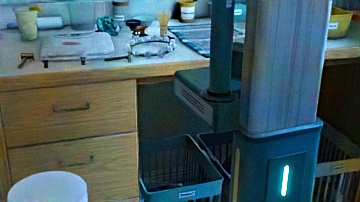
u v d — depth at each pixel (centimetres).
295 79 111.2
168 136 246.0
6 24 198.1
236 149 117.8
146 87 231.4
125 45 179.1
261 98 109.3
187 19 212.9
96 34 181.3
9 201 39.6
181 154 252.9
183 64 161.1
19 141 154.2
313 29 107.8
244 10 218.6
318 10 106.4
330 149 249.9
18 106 149.7
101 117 160.1
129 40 185.6
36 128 154.3
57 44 168.5
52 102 152.6
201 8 222.5
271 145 113.9
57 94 152.1
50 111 153.6
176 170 237.9
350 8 196.9
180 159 253.9
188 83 122.1
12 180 158.7
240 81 122.6
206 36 191.1
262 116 111.3
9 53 167.6
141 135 240.8
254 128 112.5
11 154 155.1
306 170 122.2
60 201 39.7
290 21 104.4
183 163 237.9
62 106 154.2
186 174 239.6
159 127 242.3
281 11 102.4
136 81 161.3
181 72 128.5
